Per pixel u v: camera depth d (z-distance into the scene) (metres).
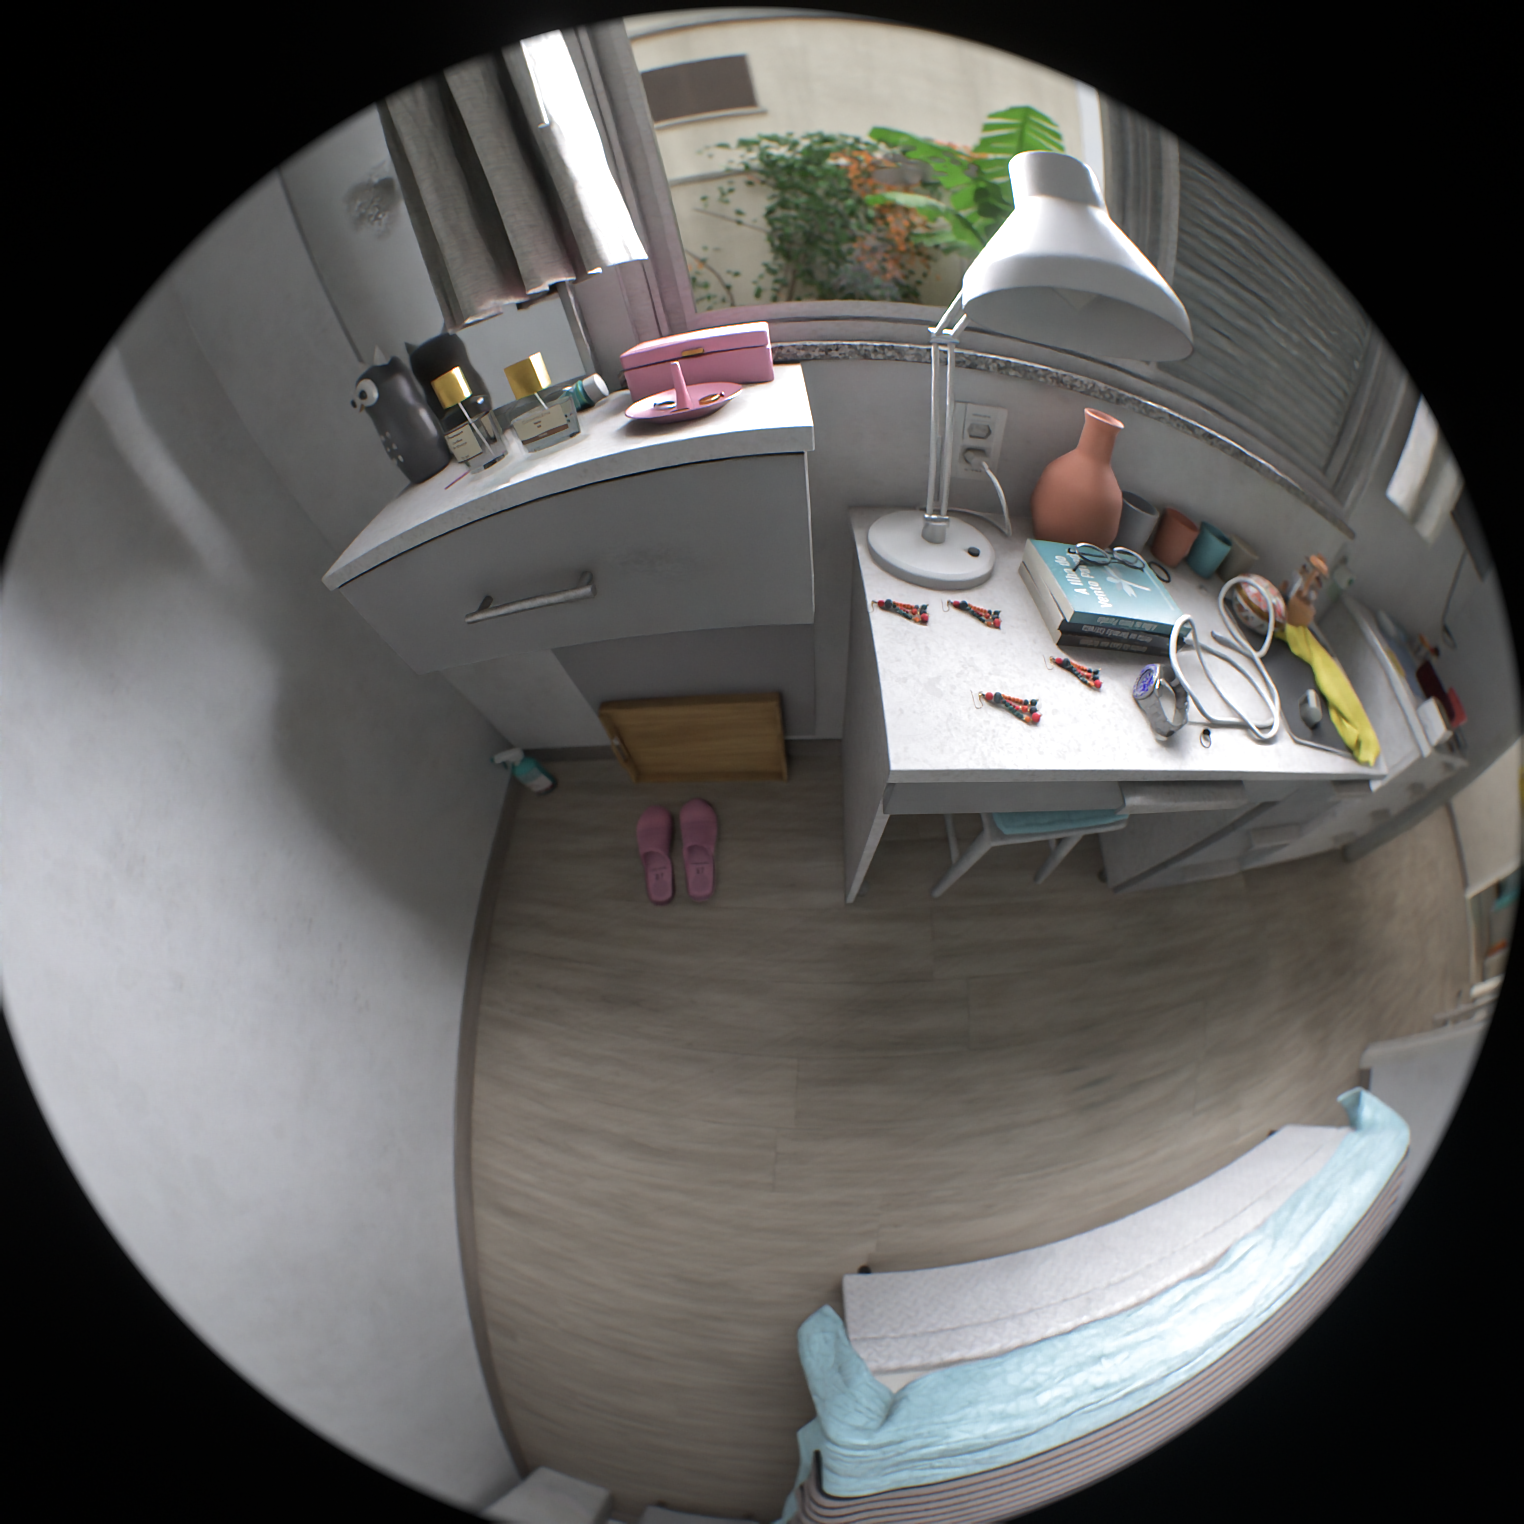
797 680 0.942
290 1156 0.313
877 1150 0.759
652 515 0.324
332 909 0.612
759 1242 0.675
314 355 0.205
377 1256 0.355
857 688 0.711
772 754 1.159
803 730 1.118
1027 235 0.060
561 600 0.370
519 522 0.320
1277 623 0.319
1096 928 0.892
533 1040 0.970
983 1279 0.450
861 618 0.600
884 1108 0.806
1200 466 0.316
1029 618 0.422
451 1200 0.671
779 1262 0.640
